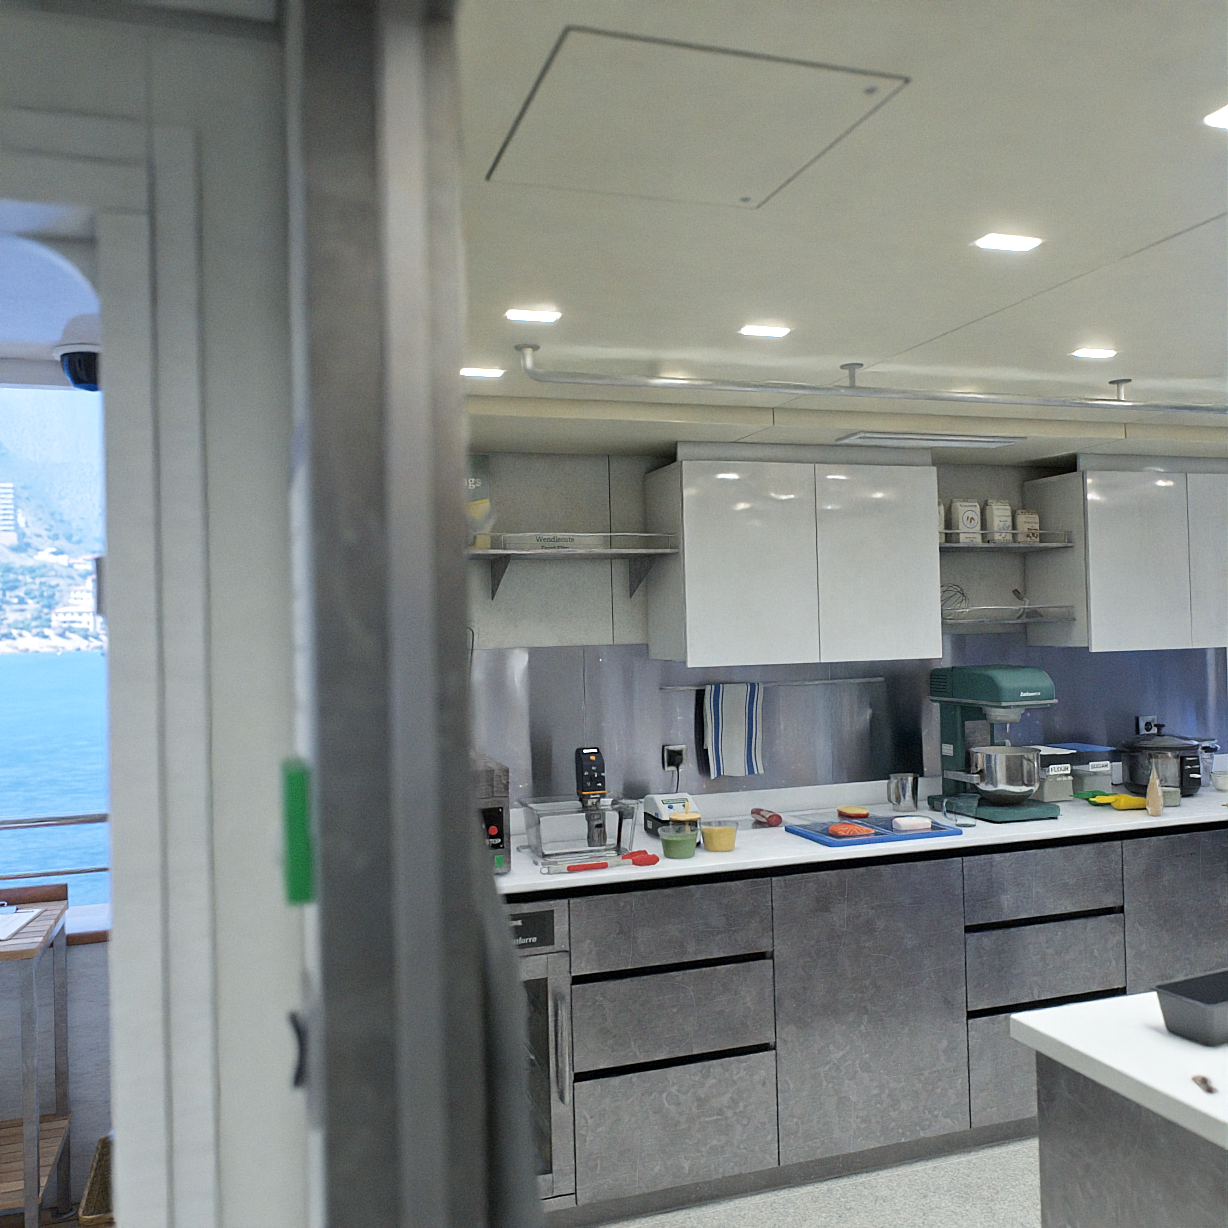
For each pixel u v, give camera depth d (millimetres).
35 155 993
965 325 2353
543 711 3578
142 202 1020
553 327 2283
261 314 1063
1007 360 2678
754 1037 3061
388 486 763
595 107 1317
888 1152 3220
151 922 1009
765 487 3474
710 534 3411
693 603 3388
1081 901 3417
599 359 2566
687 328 2317
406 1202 748
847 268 1949
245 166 1061
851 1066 3154
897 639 3612
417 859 755
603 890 2970
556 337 2362
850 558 3563
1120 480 3911
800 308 2190
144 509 1015
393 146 761
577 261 1876
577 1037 2902
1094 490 3874
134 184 1018
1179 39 1199
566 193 1581
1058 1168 1951
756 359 2604
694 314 2214
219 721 1043
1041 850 3375
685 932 3004
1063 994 3389
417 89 767
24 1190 2610
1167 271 2012
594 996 2919
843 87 1283
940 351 2571
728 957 3080
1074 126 1406
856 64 1235
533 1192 869
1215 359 2723
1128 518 3918
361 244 768
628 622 3680
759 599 3459
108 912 3342
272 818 1056
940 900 3259
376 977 760
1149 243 1857
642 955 2964
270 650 1059
